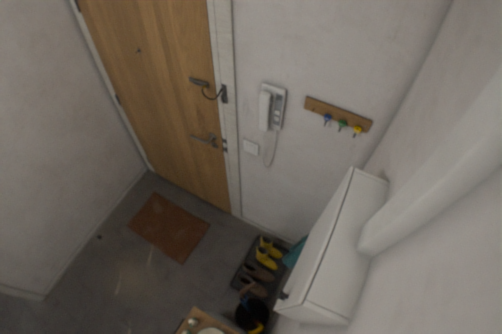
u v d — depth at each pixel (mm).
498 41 201
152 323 1625
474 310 127
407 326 201
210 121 1285
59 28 1121
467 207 197
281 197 1523
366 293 358
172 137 1661
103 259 1930
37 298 1572
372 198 495
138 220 2163
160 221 2164
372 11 531
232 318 1664
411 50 545
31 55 1042
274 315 1534
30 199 1353
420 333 175
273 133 1119
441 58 406
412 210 271
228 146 1377
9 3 805
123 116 1856
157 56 1098
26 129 1185
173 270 1897
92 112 1619
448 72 354
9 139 1100
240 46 847
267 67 861
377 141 836
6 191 1167
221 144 1399
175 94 1262
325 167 1102
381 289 313
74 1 1041
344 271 406
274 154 1233
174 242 2040
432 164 249
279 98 914
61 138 1451
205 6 765
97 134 1743
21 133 1162
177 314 1678
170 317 1661
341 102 805
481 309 121
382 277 332
